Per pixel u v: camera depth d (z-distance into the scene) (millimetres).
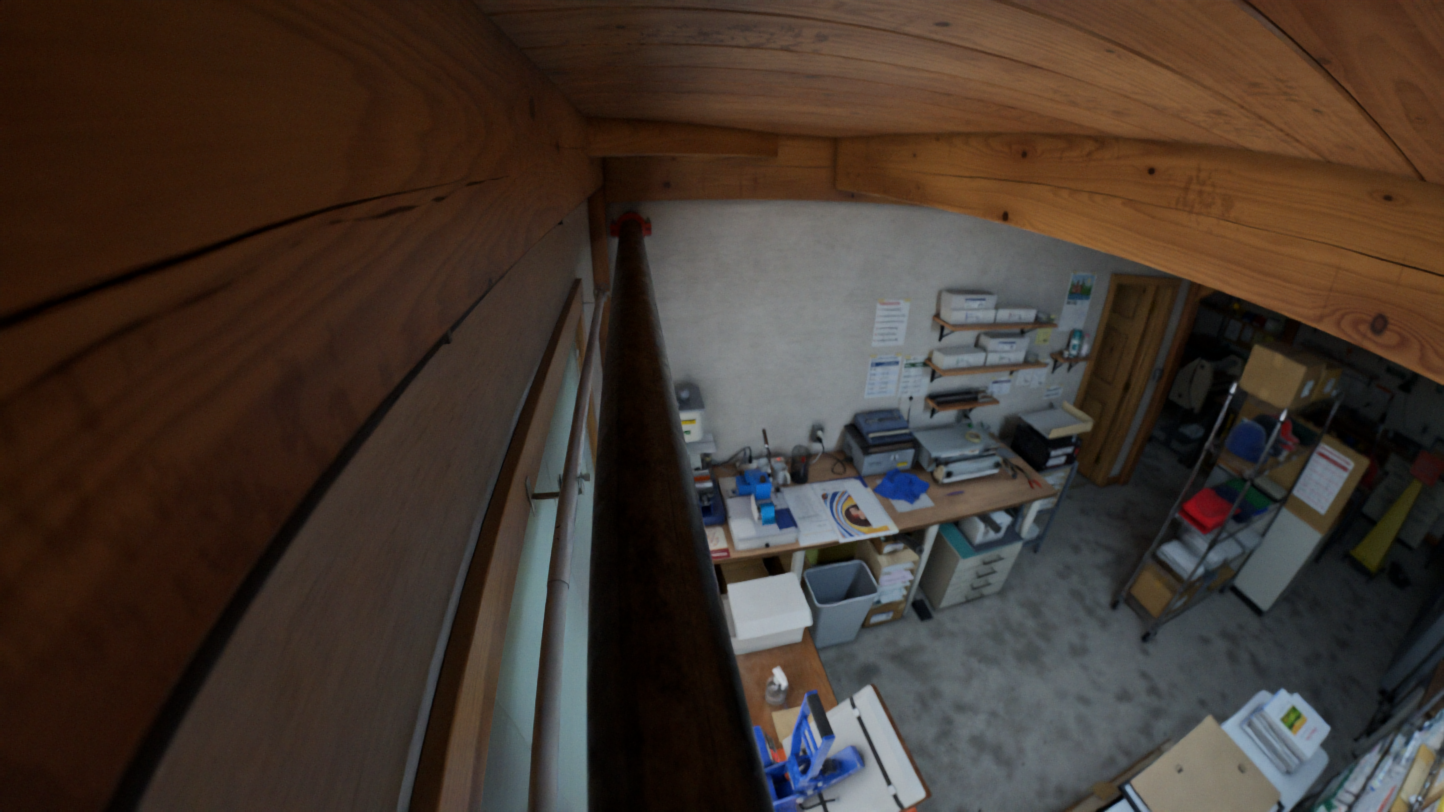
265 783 126
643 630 235
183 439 78
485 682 363
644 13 350
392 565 288
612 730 190
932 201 1449
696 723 190
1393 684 1382
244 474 98
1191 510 2093
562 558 496
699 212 2184
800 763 1136
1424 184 264
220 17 75
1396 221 311
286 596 177
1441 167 203
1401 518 2061
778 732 1521
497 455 574
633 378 510
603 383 554
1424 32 82
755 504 2146
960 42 377
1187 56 255
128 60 52
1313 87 206
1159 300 3172
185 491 76
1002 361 2745
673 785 162
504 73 376
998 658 2474
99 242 54
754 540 2201
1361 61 138
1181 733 1787
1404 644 1536
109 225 56
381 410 199
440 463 397
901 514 2428
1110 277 2845
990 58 414
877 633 2724
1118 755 1785
